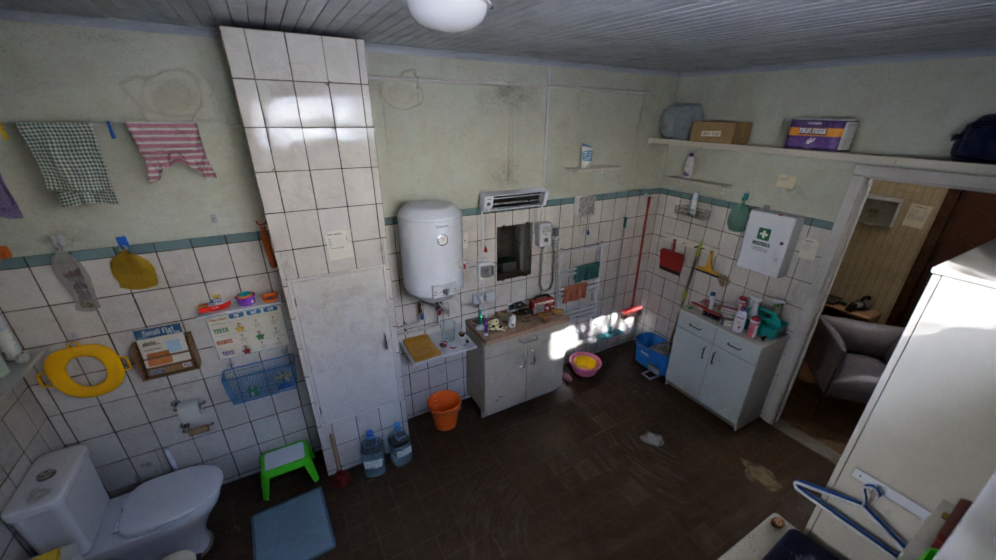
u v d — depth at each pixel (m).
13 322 1.899
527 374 3.356
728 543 2.413
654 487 2.766
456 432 3.208
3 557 1.651
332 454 2.754
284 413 2.759
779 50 2.194
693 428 3.293
